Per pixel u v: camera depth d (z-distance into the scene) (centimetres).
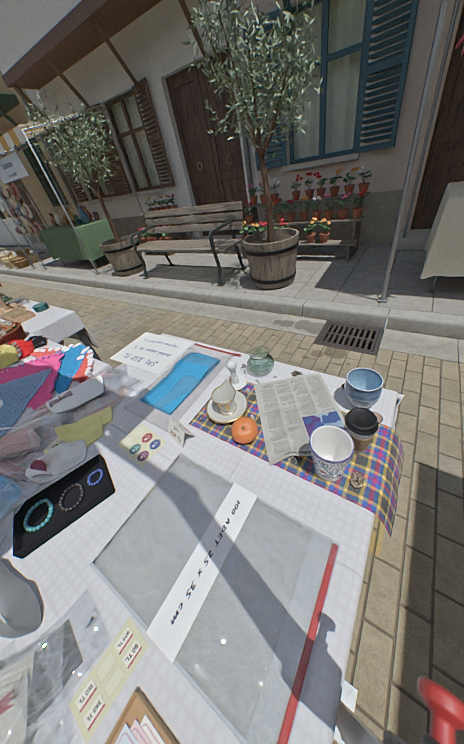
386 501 50.2
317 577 40.8
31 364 109.8
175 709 33.6
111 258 399.6
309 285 277.3
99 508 56.6
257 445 62.5
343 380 75.1
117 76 396.5
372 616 87.1
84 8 311.7
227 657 35.7
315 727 31.0
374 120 277.8
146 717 33.2
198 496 54.1
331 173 329.2
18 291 500.9
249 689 33.3
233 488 54.0
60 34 346.3
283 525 47.3
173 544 47.8
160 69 359.4
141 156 473.5
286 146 336.9
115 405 82.6
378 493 50.2
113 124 460.7
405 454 128.6
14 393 95.2
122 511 55.2
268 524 47.8
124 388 88.5
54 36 352.3
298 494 52.2
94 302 380.0
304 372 80.6
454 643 79.9
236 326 256.7
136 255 409.9
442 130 265.6
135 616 40.7
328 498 50.8
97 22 322.0
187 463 60.6
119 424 75.7
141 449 67.2
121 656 38.2
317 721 31.3
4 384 101.6
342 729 40.4
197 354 95.7
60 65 415.4
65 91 461.1
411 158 162.9
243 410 69.3
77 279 460.6
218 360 91.0
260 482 55.4
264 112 209.2
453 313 195.5
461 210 178.2
